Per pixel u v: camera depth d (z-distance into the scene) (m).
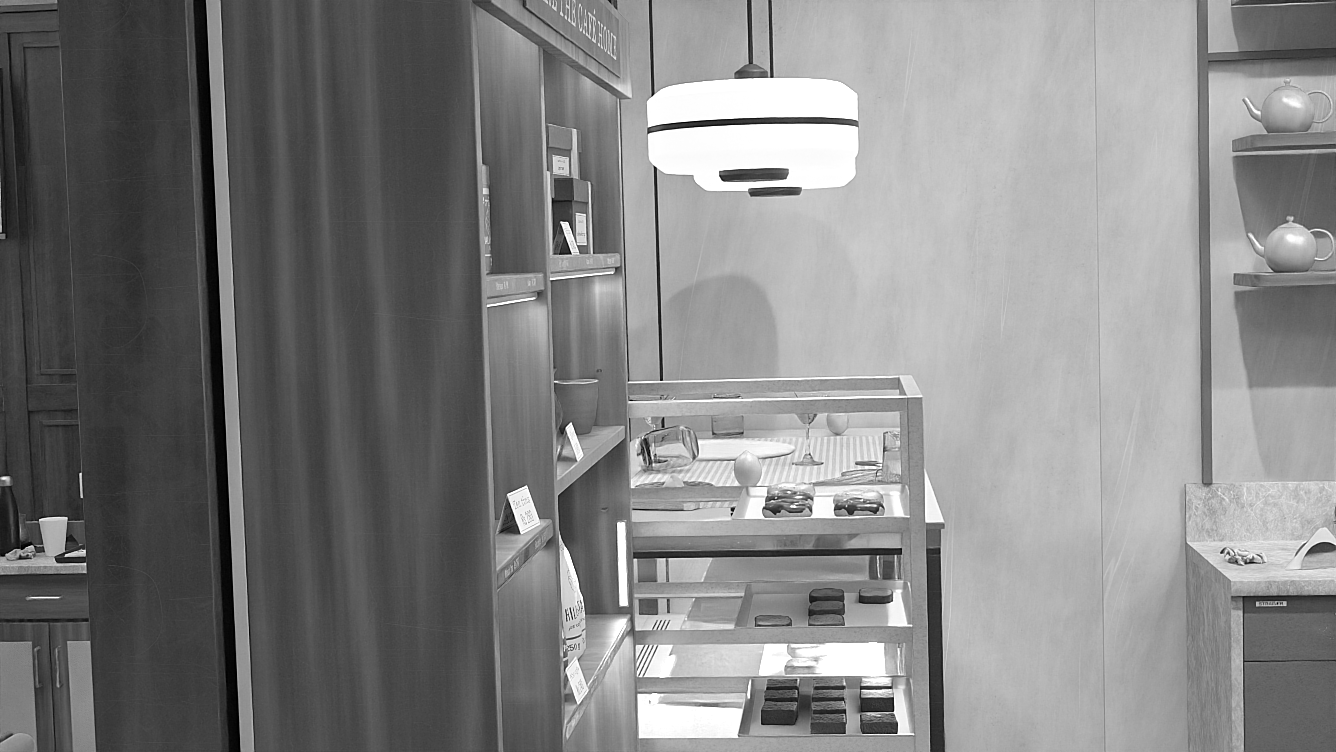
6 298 6.270
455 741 1.783
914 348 5.290
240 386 1.780
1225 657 4.721
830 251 5.294
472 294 1.751
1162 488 5.250
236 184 1.766
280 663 1.795
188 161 1.749
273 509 1.785
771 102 3.509
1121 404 5.244
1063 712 5.321
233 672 1.839
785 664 3.769
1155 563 5.266
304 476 1.780
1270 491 5.199
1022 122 5.217
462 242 1.749
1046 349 5.254
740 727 3.073
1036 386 5.264
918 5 5.222
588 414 2.740
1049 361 5.256
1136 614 5.281
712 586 3.425
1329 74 5.127
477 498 1.765
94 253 1.764
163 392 1.767
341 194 1.757
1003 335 5.263
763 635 2.985
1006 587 5.312
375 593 1.781
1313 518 5.193
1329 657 4.630
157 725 1.791
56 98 6.215
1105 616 5.290
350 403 1.770
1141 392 5.237
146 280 1.761
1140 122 5.185
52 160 6.232
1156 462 5.246
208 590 1.776
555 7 2.089
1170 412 5.233
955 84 5.228
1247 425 5.215
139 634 1.786
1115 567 5.278
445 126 1.743
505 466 2.155
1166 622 5.275
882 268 5.283
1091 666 5.304
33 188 6.245
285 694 1.797
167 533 1.776
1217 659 4.826
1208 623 4.937
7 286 6.267
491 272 2.077
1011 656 5.324
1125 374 5.238
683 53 5.296
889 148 5.258
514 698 2.173
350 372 1.768
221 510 1.815
